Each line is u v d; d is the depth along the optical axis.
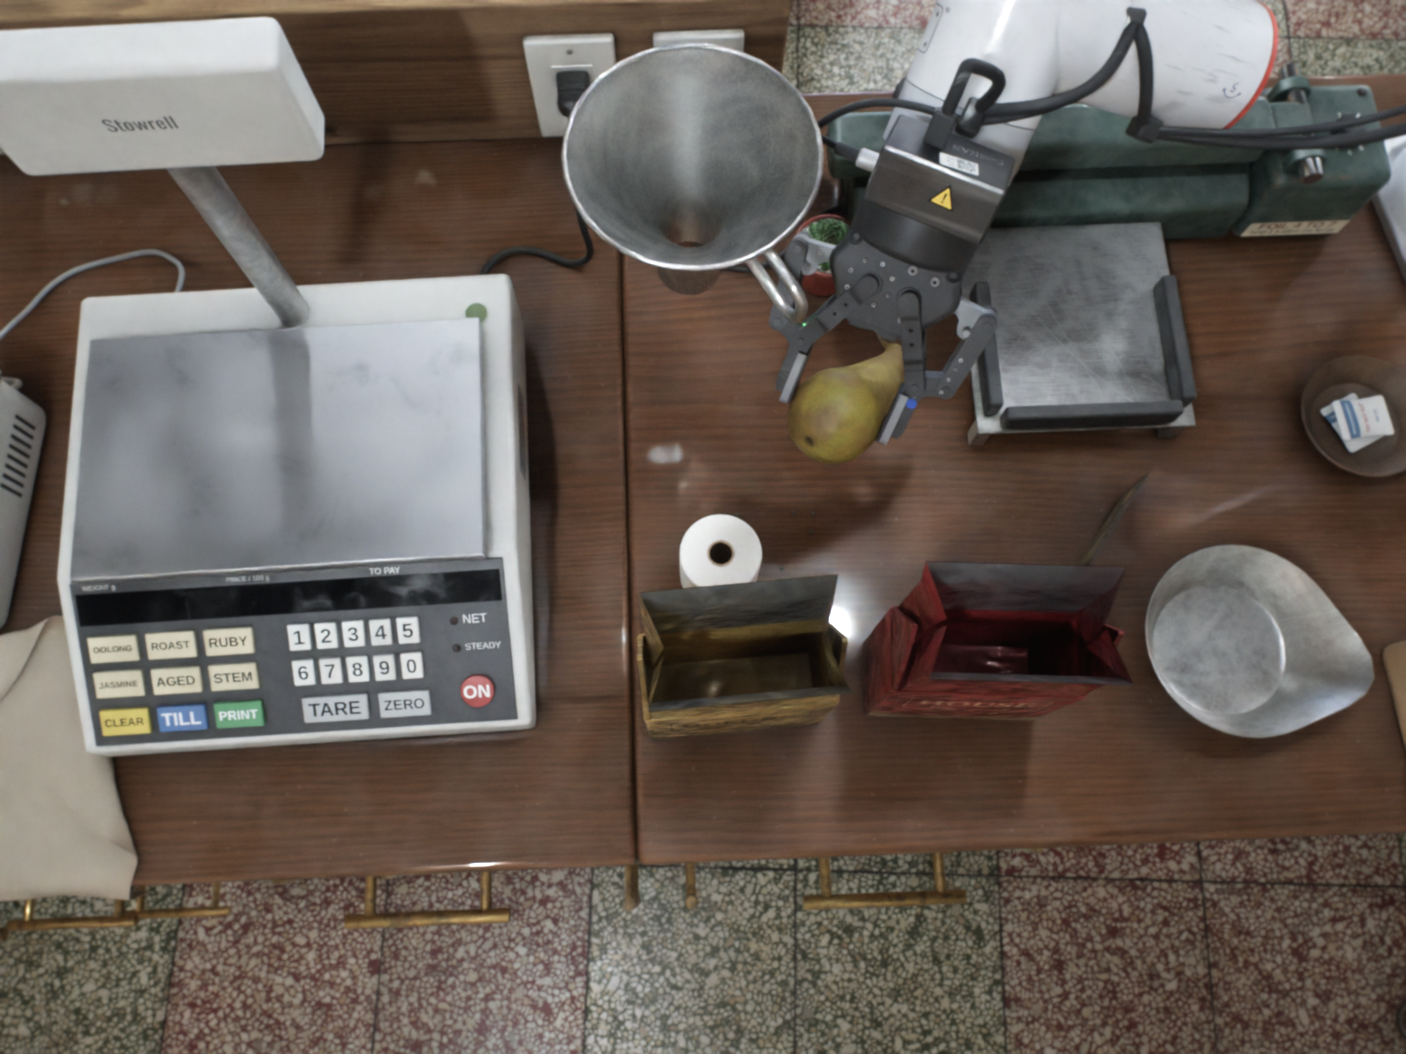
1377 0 2.135
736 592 0.679
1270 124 0.881
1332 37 2.112
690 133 0.691
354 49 0.890
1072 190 0.927
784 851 0.842
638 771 0.858
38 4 0.849
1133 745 0.863
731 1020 1.643
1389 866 1.704
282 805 0.849
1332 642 0.854
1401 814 0.849
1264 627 0.885
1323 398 0.939
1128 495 0.888
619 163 0.678
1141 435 0.932
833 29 2.114
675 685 0.873
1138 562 0.903
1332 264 0.976
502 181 0.997
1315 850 1.710
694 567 0.833
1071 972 1.662
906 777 0.856
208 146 0.635
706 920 1.681
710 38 0.883
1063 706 0.787
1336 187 0.902
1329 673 0.853
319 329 0.829
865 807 0.850
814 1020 1.643
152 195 0.992
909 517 0.913
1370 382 0.937
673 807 0.850
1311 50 2.104
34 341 0.953
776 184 0.671
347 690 0.817
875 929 1.678
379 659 0.809
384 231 0.983
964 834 0.845
